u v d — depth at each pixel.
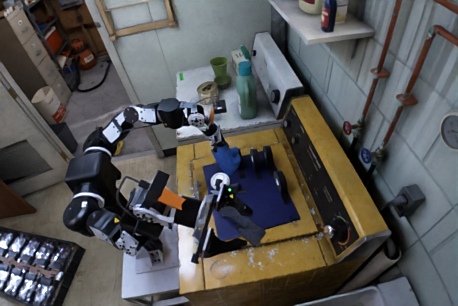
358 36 0.763
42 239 1.819
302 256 0.838
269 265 0.832
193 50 1.728
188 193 1.063
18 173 2.333
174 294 1.619
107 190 0.812
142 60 1.723
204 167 1.123
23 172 2.334
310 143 0.982
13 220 2.144
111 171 0.867
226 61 1.586
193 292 0.802
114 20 1.497
